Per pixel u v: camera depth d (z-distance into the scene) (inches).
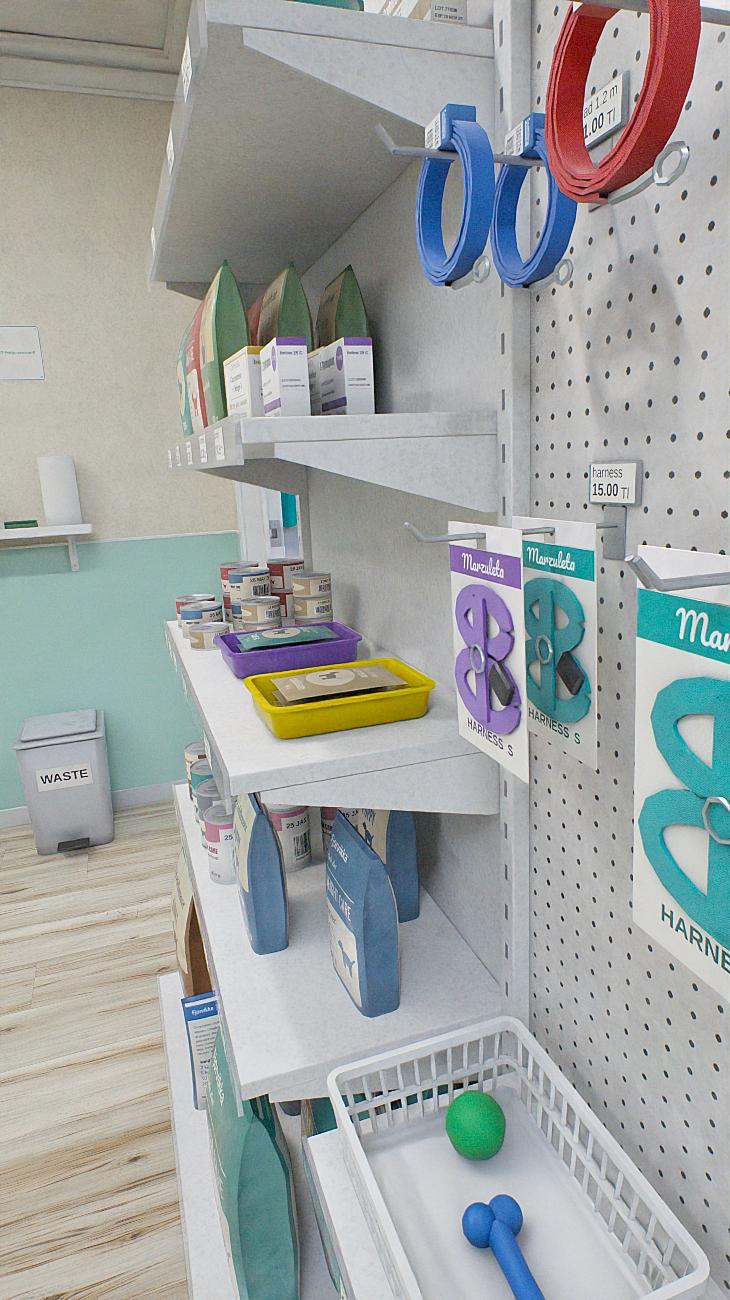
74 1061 64.18
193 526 108.11
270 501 102.23
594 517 25.26
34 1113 59.10
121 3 82.14
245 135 31.47
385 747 30.88
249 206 39.95
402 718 33.70
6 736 105.78
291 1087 32.69
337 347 29.64
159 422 103.76
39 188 93.69
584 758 23.63
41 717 103.41
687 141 19.55
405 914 42.57
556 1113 29.87
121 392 101.46
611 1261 26.26
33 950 79.65
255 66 26.14
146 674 110.18
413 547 40.98
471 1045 35.43
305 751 30.87
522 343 27.60
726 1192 23.06
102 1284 46.32
